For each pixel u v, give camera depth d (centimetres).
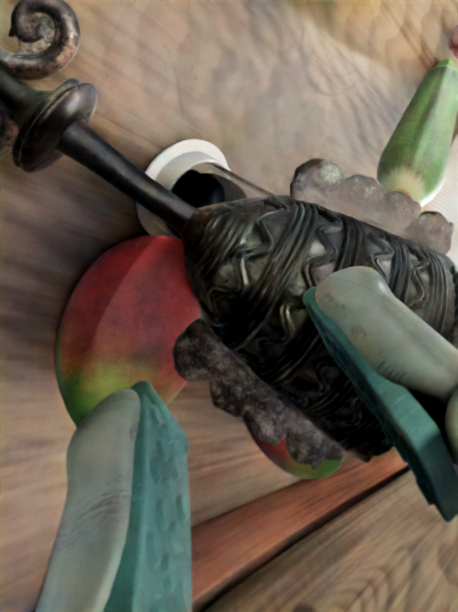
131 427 5.3
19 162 11.1
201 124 24.4
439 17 44.0
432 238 13.1
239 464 29.9
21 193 17.4
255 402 10.7
